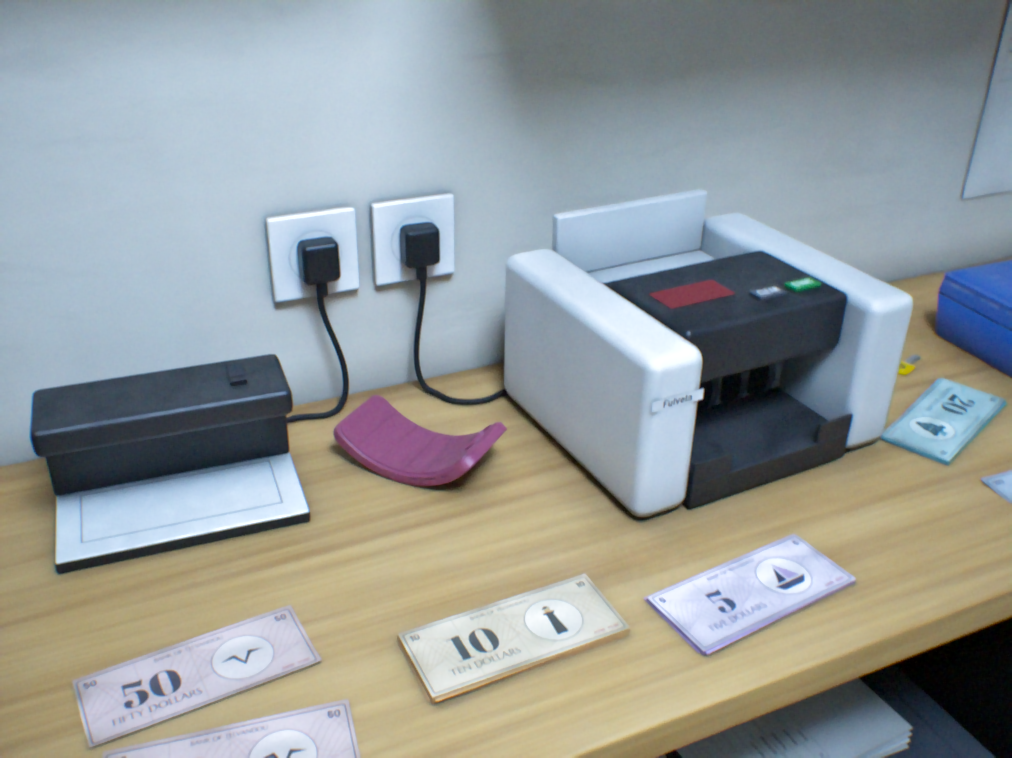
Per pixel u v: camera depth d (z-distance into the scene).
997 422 1.004
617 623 0.734
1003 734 1.153
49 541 0.818
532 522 0.850
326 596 0.766
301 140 0.898
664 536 0.836
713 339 0.828
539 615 0.740
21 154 0.806
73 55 0.790
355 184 0.938
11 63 0.774
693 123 1.069
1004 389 1.063
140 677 0.691
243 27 0.834
